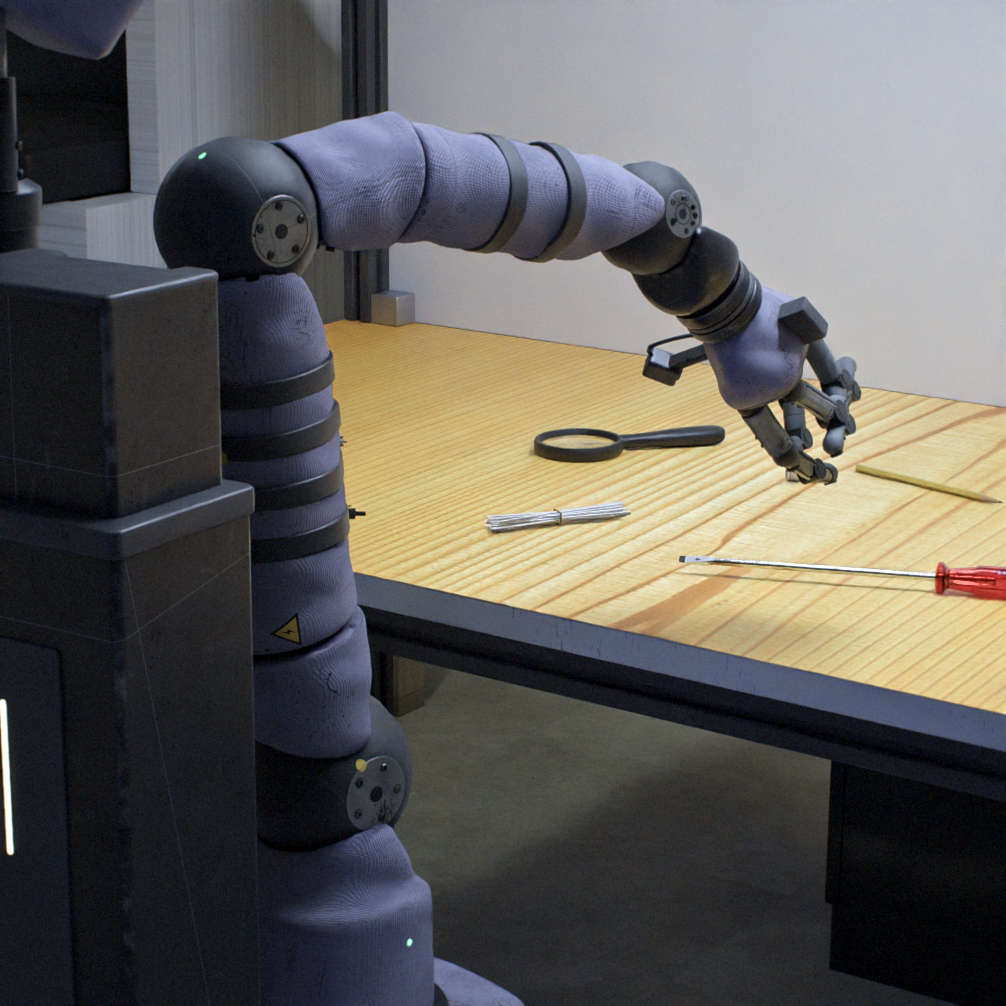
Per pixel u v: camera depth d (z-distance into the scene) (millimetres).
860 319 2635
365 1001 1598
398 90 2925
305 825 1578
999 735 1678
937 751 1721
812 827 3433
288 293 1468
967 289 2556
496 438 2418
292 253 1463
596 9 2744
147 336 1309
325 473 1515
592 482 2258
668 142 2726
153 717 1337
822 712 1768
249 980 1447
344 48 2908
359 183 1492
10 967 1402
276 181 1451
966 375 2577
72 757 1341
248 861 1429
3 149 1472
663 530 2104
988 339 2554
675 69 2702
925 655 1789
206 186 1443
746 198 2684
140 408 1313
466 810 3485
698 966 3011
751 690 1787
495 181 1562
